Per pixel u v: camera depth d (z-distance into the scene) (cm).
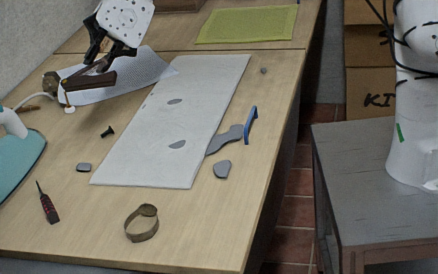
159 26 177.0
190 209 101.5
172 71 147.2
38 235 100.9
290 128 163.8
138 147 119.4
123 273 93.9
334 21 225.7
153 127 125.4
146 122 127.5
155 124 126.3
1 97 150.2
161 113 130.0
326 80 239.9
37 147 121.1
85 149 122.8
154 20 182.0
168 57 156.7
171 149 117.1
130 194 107.4
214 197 103.5
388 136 135.3
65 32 179.5
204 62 149.0
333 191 121.2
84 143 124.9
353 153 131.5
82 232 100.1
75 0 184.5
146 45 165.6
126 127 127.1
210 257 90.9
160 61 154.8
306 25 162.9
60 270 96.1
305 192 198.1
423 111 111.3
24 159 116.0
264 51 152.0
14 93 150.9
